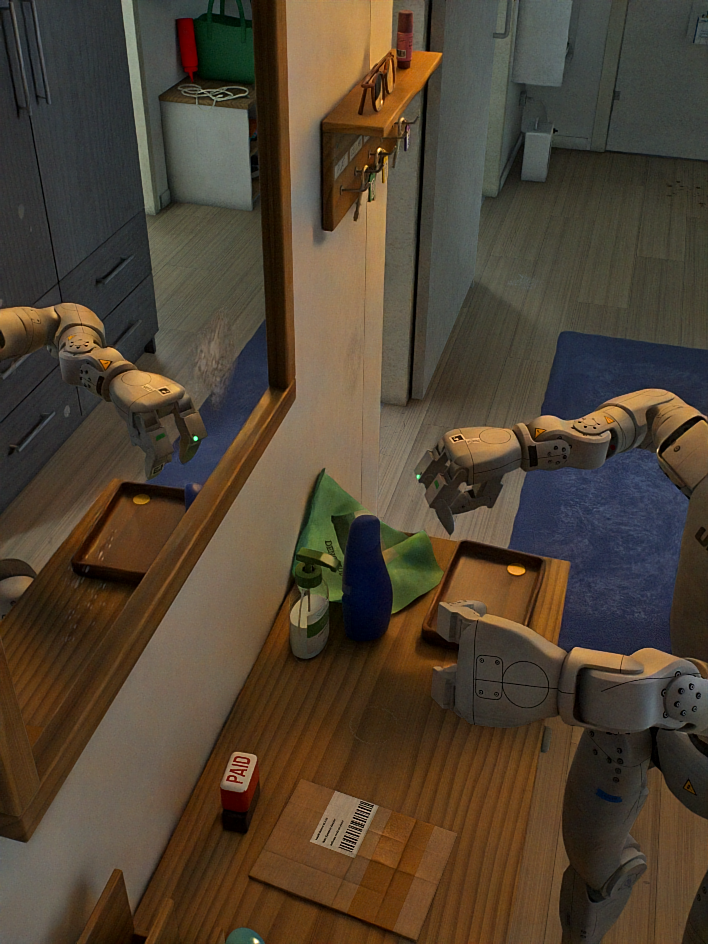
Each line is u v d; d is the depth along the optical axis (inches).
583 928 63.46
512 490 114.87
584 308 150.25
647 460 119.47
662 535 108.62
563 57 173.94
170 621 38.57
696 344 142.11
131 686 35.96
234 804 41.40
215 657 44.56
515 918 74.11
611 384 132.93
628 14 189.03
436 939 38.88
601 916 63.26
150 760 38.99
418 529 109.17
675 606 46.58
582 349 140.12
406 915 39.47
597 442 48.41
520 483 115.93
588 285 156.31
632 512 111.66
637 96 196.71
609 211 179.68
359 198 51.17
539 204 181.80
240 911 39.68
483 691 32.40
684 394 131.22
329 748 45.96
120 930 35.25
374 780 44.62
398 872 40.93
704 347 141.46
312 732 46.67
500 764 45.39
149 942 33.50
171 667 39.50
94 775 34.16
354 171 50.92
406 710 47.77
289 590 54.93
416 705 48.02
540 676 31.68
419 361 125.87
